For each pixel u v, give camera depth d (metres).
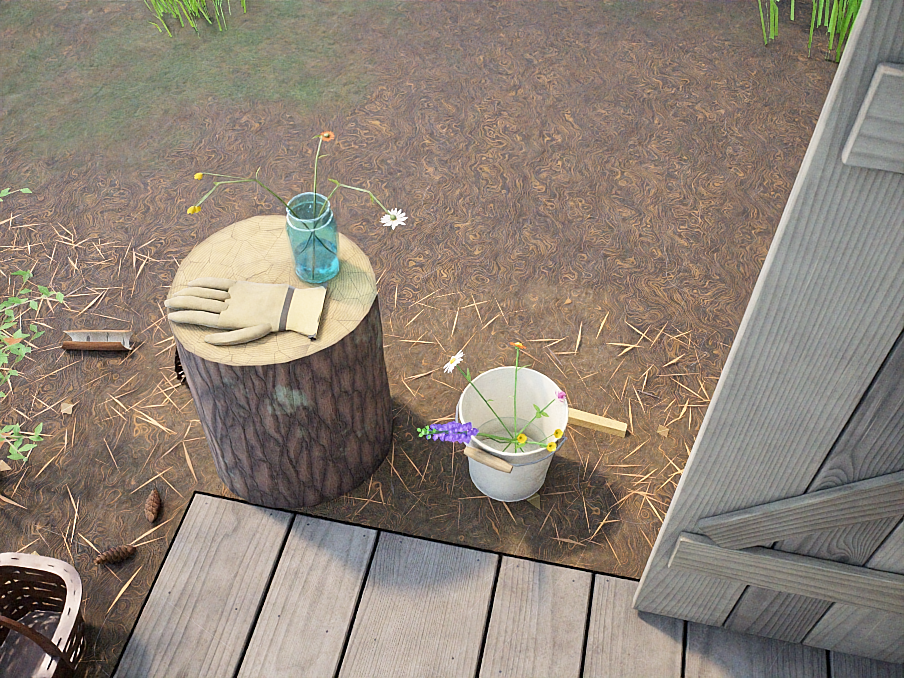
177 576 1.490
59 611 1.439
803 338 0.890
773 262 0.825
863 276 0.812
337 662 1.398
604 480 1.614
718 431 1.036
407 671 1.388
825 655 1.405
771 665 1.394
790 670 1.389
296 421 1.389
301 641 1.418
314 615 1.447
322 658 1.401
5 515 1.560
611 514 1.569
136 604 1.455
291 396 1.344
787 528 1.130
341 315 1.340
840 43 2.539
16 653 1.396
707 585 1.322
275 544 1.530
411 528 1.550
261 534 1.542
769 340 0.904
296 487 1.527
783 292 0.850
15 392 1.738
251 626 1.436
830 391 0.940
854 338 0.874
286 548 1.525
